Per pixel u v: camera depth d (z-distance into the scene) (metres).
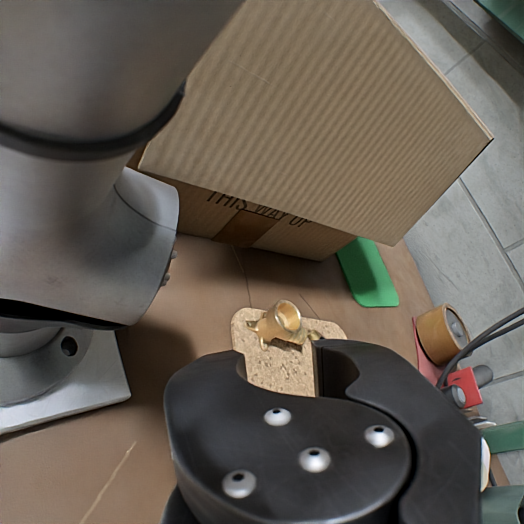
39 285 0.106
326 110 0.218
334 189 0.275
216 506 0.055
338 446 0.066
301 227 0.375
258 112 0.201
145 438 0.220
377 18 0.184
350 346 0.129
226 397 0.092
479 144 0.306
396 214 0.334
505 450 0.472
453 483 0.051
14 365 0.165
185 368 0.126
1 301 0.138
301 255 0.433
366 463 0.059
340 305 0.442
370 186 0.289
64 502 0.174
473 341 0.399
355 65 0.201
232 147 0.212
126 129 0.053
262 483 0.057
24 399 0.171
